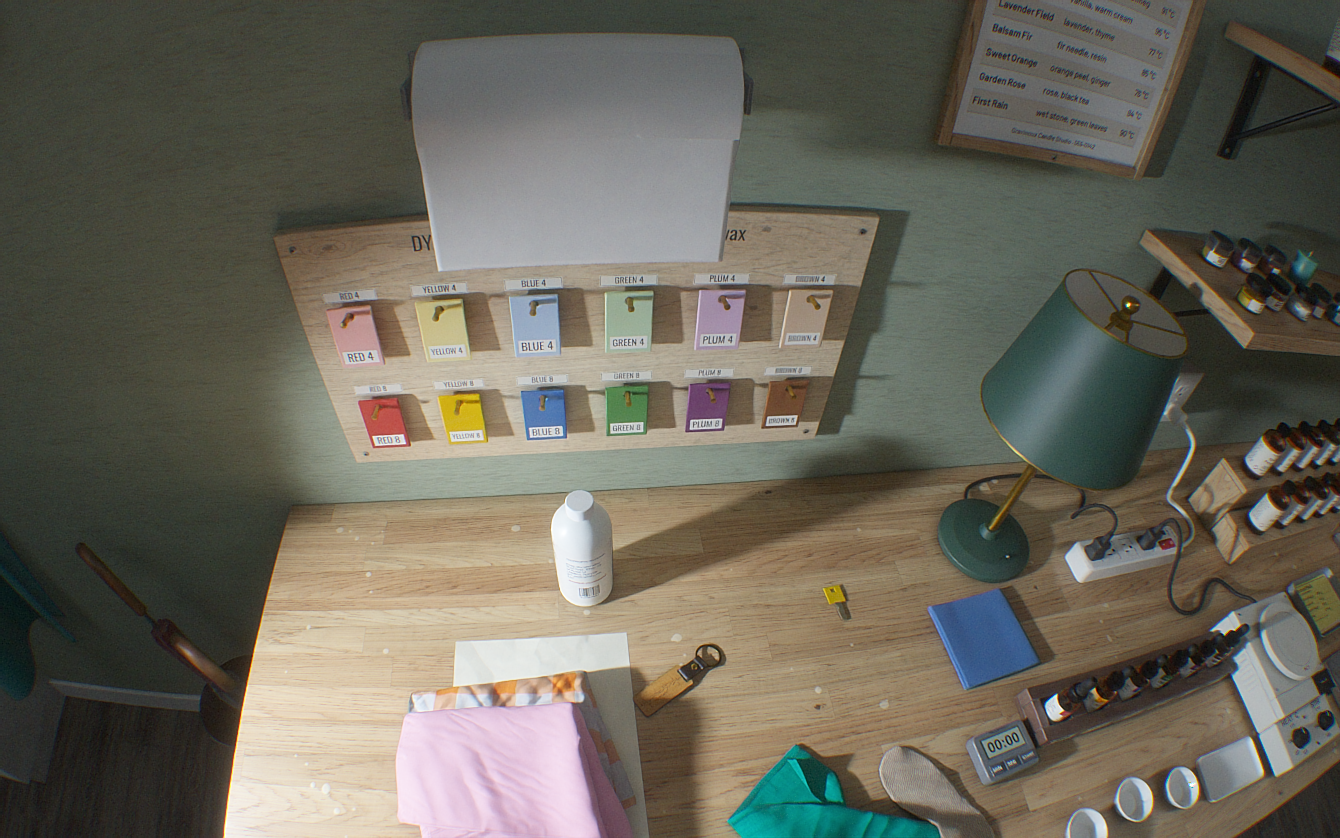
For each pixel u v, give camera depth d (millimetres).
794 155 586
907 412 884
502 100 390
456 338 655
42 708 1213
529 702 672
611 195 452
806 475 960
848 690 728
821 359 767
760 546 869
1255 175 617
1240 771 617
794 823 593
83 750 1247
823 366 776
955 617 795
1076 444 606
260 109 468
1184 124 567
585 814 574
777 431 853
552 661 734
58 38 348
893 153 592
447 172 419
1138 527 924
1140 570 863
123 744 1295
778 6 476
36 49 345
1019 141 579
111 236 513
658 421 811
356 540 827
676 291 670
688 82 403
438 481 865
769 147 577
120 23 365
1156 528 825
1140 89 530
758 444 893
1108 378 559
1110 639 778
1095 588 839
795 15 483
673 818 616
